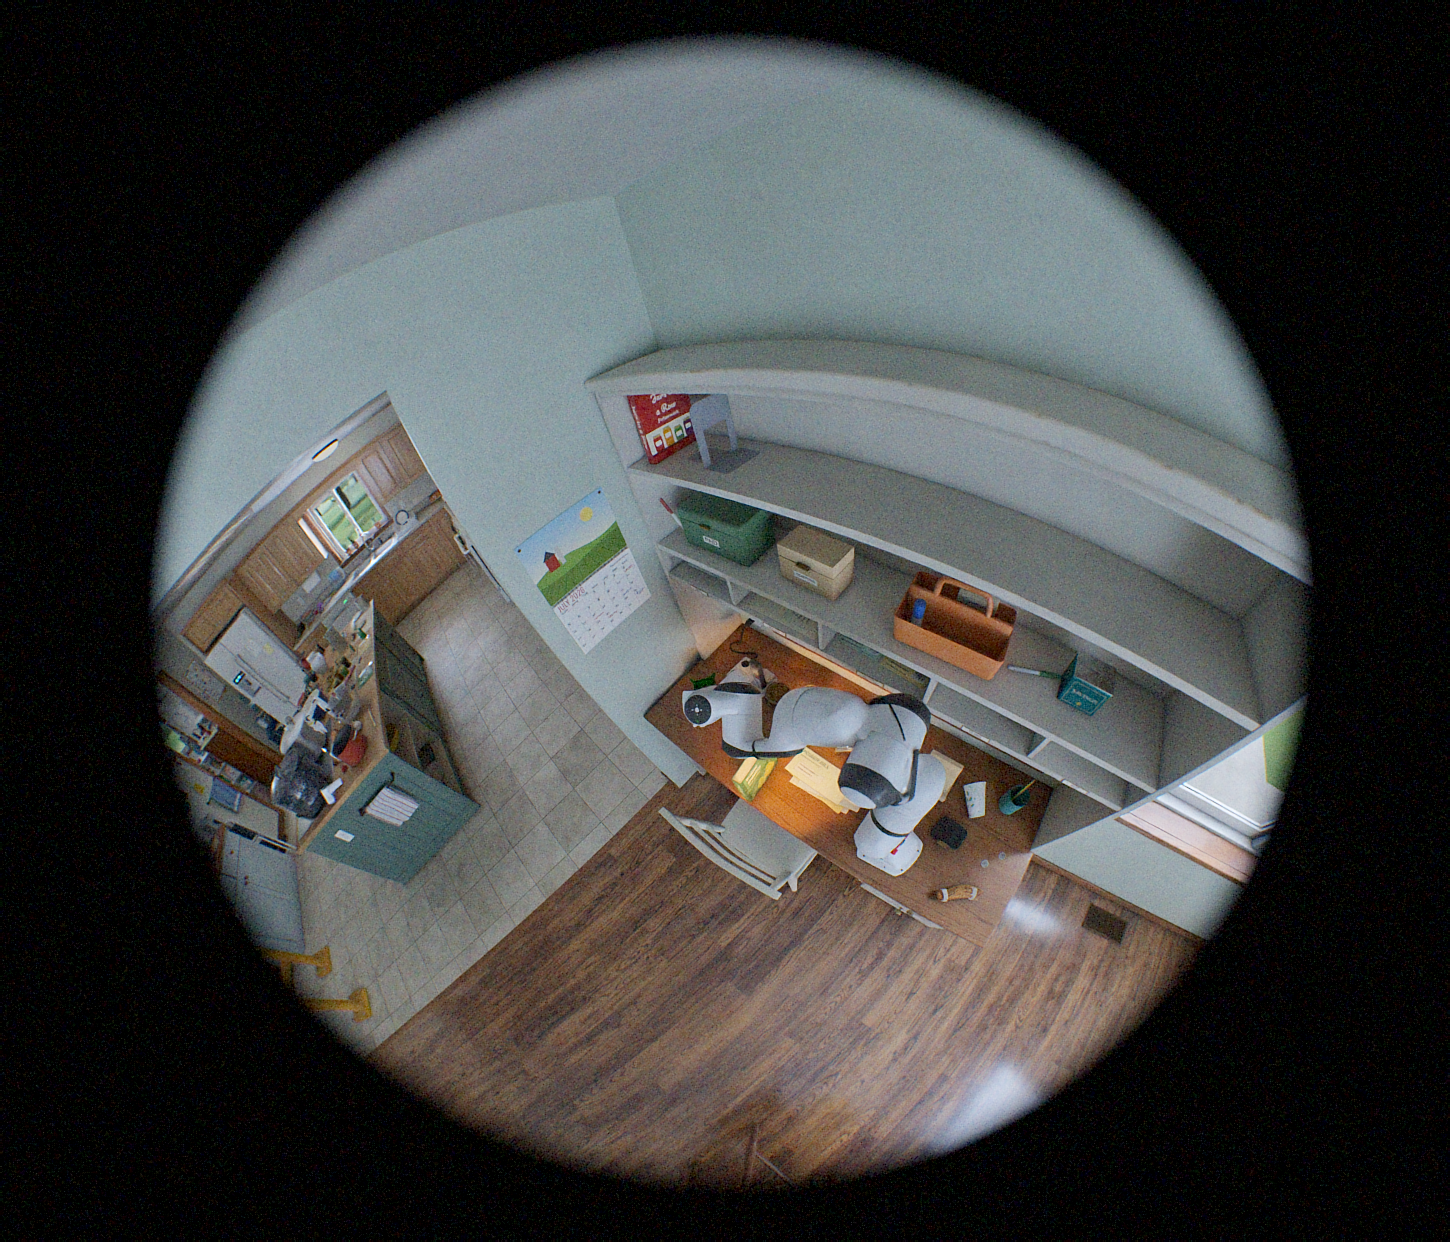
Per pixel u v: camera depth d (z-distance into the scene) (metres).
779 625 1.051
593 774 2.180
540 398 0.772
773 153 0.356
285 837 1.862
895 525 0.622
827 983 1.178
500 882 1.714
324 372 0.365
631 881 1.694
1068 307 0.296
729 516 0.992
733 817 1.460
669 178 0.481
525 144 0.236
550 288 0.633
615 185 0.506
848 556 0.859
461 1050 0.898
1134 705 0.514
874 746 0.577
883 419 0.678
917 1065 0.770
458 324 0.533
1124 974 0.667
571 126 0.232
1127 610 0.393
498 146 0.214
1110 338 0.278
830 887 1.518
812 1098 0.759
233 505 0.306
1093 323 0.284
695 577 1.252
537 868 1.777
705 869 1.698
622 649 1.332
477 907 1.590
